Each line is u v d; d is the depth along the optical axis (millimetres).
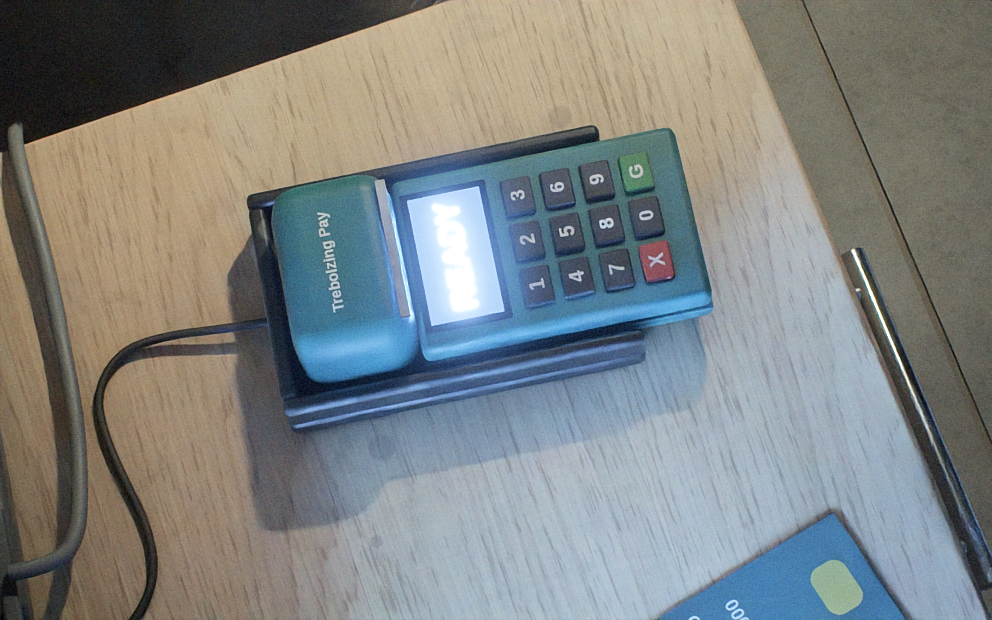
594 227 1209
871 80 2087
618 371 1229
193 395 1238
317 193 1202
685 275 1201
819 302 1234
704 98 1270
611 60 1279
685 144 1263
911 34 2097
